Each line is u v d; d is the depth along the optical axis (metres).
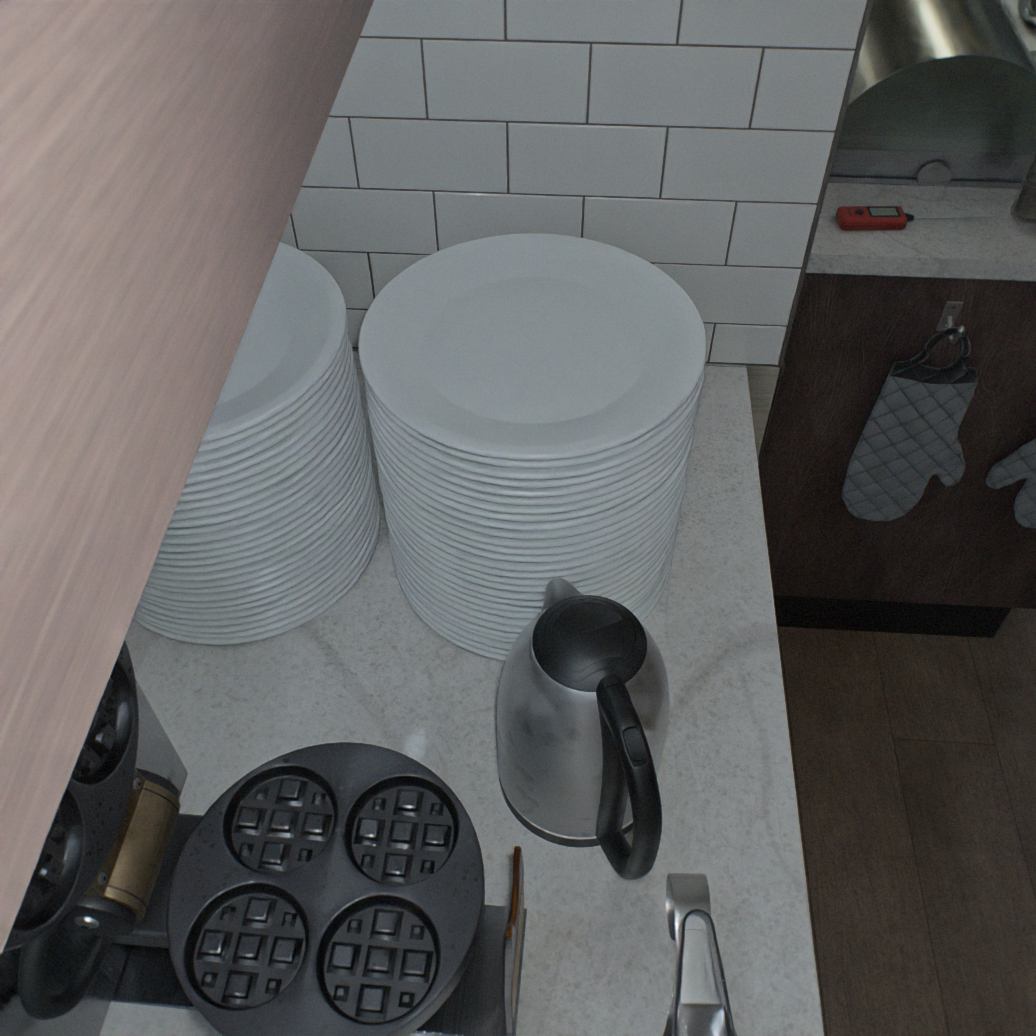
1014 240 1.330
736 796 0.822
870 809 1.719
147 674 0.901
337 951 0.604
